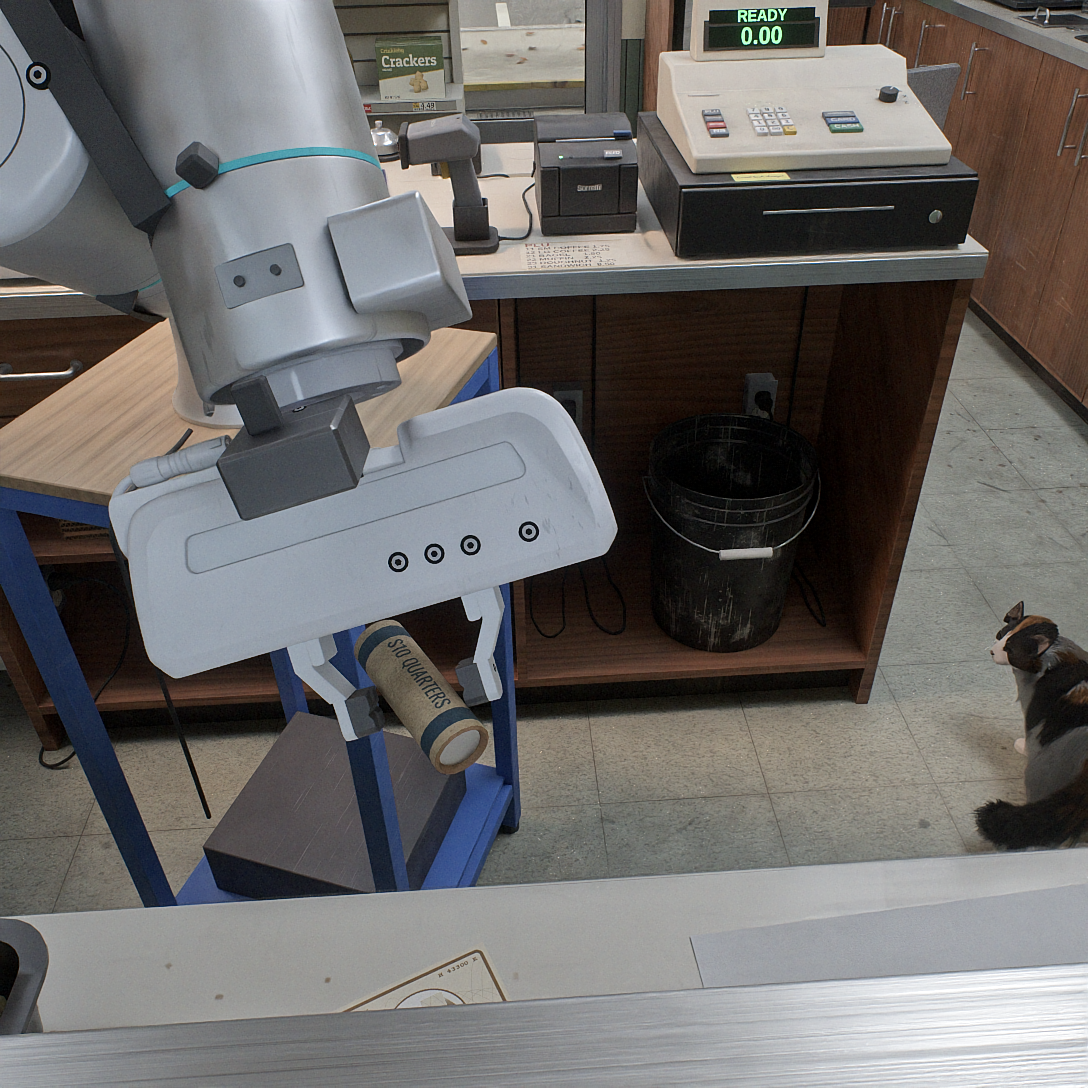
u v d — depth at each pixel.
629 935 0.571
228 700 1.832
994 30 3.014
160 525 0.398
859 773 1.801
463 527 0.393
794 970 0.550
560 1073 0.266
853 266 1.376
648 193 1.577
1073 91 2.643
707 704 1.948
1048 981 0.284
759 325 1.926
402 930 0.576
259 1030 0.277
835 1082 0.263
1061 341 2.759
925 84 3.006
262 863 1.378
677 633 1.906
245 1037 0.276
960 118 3.279
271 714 1.933
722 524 1.693
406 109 2.972
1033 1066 0.265
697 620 1.854
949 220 1.357
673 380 1.986
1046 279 2.822
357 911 0.587
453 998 0.541
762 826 1.711
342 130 0.375
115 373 1.113
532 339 1.915
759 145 1.354
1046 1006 0.278
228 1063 0.270
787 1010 0.279
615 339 1.925
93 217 0.395
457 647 1.920
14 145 0.362
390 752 1.536
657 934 0.571
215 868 1.426
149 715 1.915
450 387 1.069
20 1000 0.479
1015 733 1.870
